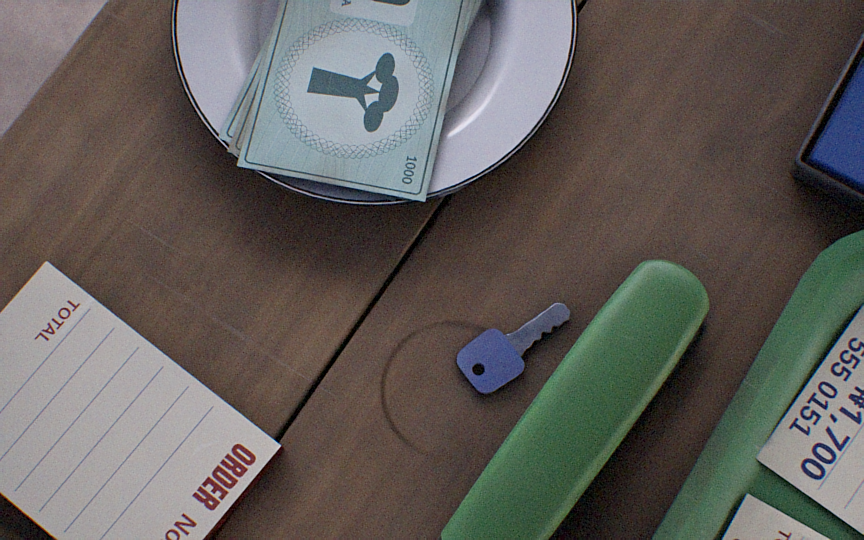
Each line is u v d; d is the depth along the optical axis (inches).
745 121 29.73
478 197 29.31
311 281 28.89
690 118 29.73
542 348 28.61
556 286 28.90
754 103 29.82
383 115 28.95
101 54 29.98
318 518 27.82
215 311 28.73
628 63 30.00
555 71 29.21
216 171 29.40
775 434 28.02
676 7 30.30
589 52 30.05
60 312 28.39
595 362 26.18
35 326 28.32
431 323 28.71
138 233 29.09
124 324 28.34
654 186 29.39
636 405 26.11
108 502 27.54
